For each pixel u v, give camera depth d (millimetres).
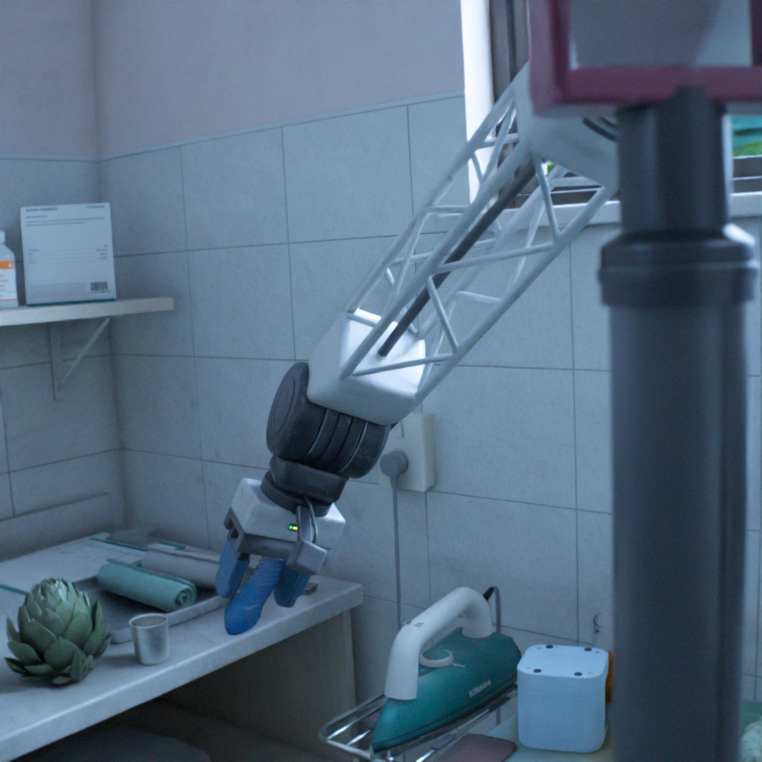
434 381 797
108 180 1838
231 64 1599
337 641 1531
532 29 355
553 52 331
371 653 1567
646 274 338
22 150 1723
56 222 1609
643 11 373
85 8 1809
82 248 1627
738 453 350
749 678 1174
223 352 1693
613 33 381
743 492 354
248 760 1589
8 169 1701
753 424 1137
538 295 1297
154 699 1837
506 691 1216
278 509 893
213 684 1743
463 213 659
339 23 1447
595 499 1282
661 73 333
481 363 1367
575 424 1287
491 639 1240
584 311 1258
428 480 1426
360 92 1439
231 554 920
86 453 1860
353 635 1587
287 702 1625
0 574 1601
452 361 776
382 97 1415
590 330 1256
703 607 351
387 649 1544
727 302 336
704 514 347
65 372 1816
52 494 1802
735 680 362
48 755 1541
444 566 1452
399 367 787
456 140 1345
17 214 1721
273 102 1550
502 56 1362
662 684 358
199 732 1696
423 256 784
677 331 340
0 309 1564
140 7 1726
